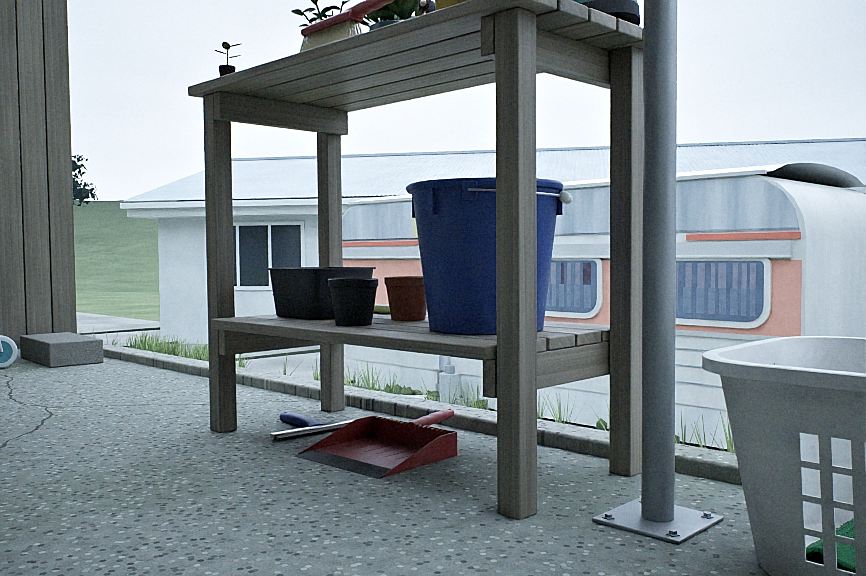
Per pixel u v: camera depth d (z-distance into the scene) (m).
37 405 2.149
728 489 1.343
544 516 1.214
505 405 1.206
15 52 3.148
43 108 3.228
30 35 3.185
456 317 1.373
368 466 1.485
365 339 1.397
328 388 2.023
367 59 1.471
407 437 1.672
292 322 1.651
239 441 1.716
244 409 2.070
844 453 1.168
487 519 1.202
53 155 3.260
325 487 1.374
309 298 1.701
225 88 1.718
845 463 1.166
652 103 1.143
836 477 1.166
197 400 2.203
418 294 1.657
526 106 1.180
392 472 1.448
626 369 1.416
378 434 1.732
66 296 3.312
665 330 1.152
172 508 1.267
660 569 1.008
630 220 1.399
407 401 1.990
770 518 0.957
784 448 0.924
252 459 1.565
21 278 3.186
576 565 1.023
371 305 1.570
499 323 1.208
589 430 1.651
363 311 1.556
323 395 2.039
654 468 1.165
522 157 1.176
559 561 1.037
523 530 1.153
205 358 2.922
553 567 1.017
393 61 1.488
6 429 1.854
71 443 1.711
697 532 1.130
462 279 1.356
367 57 1.456
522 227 1.181
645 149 1.156
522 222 1.180
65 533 1.157
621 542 1.103
